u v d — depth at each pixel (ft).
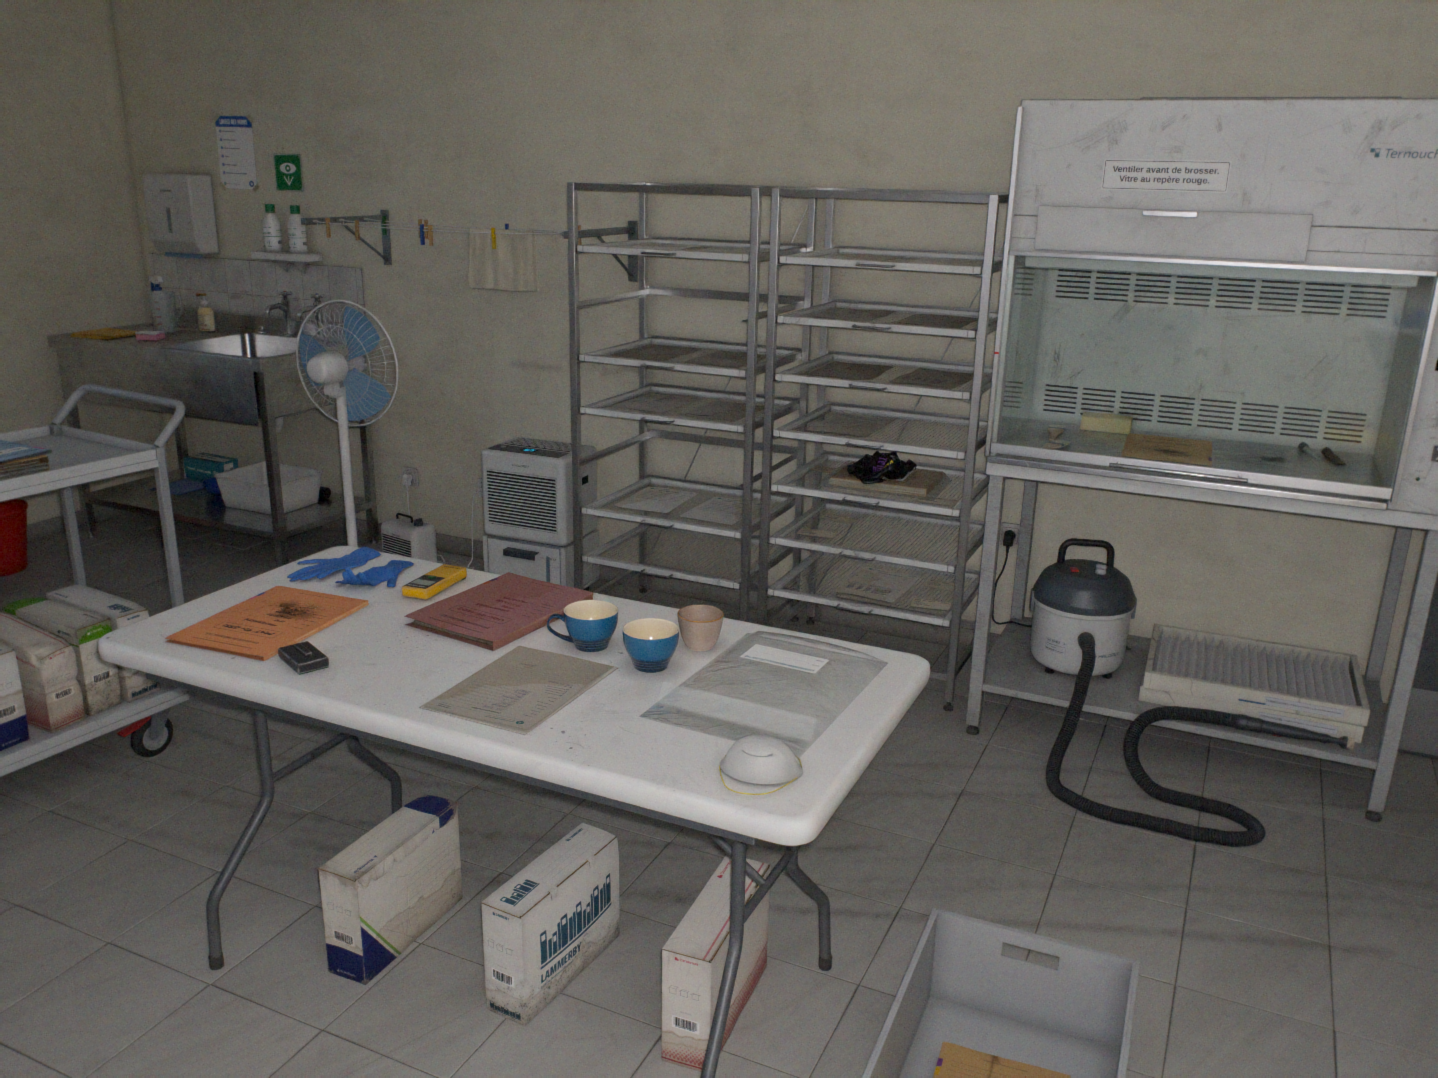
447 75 14.689
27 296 16.267
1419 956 8.509
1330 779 10.989
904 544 13.785
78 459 10.205
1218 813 10.280
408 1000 7.843
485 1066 7.288
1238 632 12.433
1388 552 11.610
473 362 15.720
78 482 9.695
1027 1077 7.055
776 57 12.864
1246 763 11.255
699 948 7.111
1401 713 9.941
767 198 13.346
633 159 13.921
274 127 16.071
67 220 16.635
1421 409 9.239
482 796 10.380
